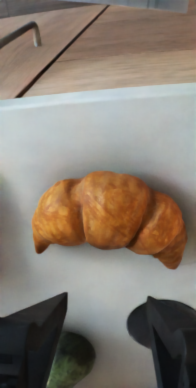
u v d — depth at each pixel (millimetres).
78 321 456
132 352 471
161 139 341
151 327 215
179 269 403
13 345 155
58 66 495
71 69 474
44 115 344
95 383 509
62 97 346
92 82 416
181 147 342
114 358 480
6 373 144
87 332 463
